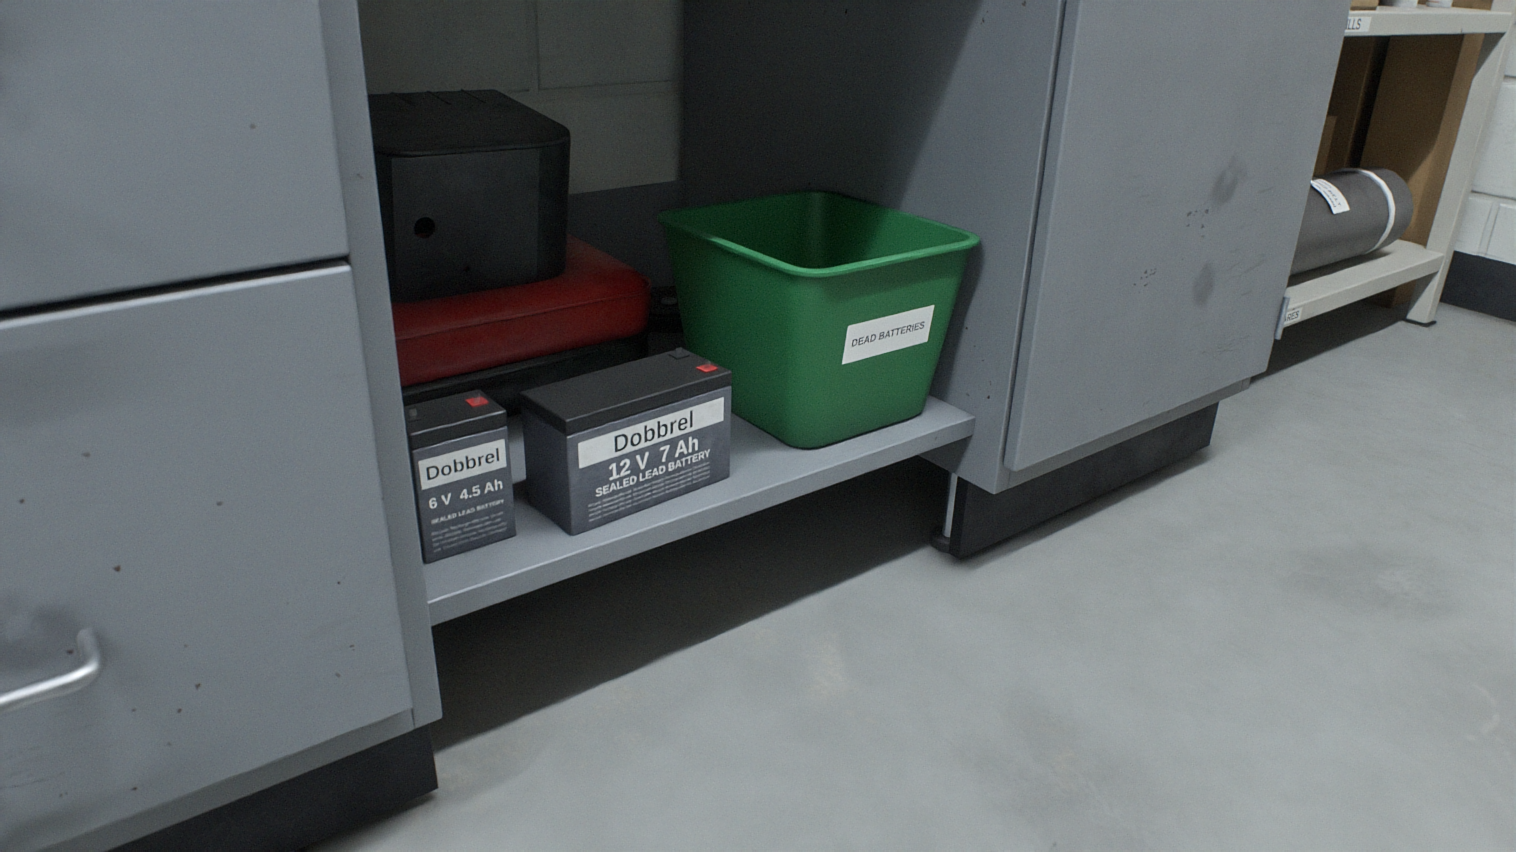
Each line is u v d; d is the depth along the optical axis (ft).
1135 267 3.158
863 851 2.360
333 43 1.645
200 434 1.675
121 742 1.770
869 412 3.021
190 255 1.573
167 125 1.492
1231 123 3.208
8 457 1.514
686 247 3.041
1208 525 3.743
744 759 2.622
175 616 1.753
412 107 3.101
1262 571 3.469
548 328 3.063
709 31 3.829
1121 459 3.850
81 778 1.747
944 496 3.898
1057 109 2.726
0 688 1.617
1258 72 3.203
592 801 2.479
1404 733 2.743
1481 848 2.377
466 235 2.911
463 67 3.614
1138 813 2.478
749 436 3.037
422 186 2.768
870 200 3.361
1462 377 5.147
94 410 1.565
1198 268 3.388
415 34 3.476
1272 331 3.881
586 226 3.974
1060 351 3.070
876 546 3.565
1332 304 4.985
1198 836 2.413
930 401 3.300
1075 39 2.634
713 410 2.676
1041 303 2.931
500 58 3.682
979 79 2.895
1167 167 3.076
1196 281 3.409
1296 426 4.551
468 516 2.402
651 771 2.575
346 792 2.290
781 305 2.752
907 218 3.187
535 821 2.417
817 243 3.499
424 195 2.783
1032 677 2.942
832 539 3.600
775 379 2.899
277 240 1.643
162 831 2.051
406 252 2.828
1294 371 5.156
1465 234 6.100
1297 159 3.545
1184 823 2.450
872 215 3.303
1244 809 2.492
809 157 3.549
